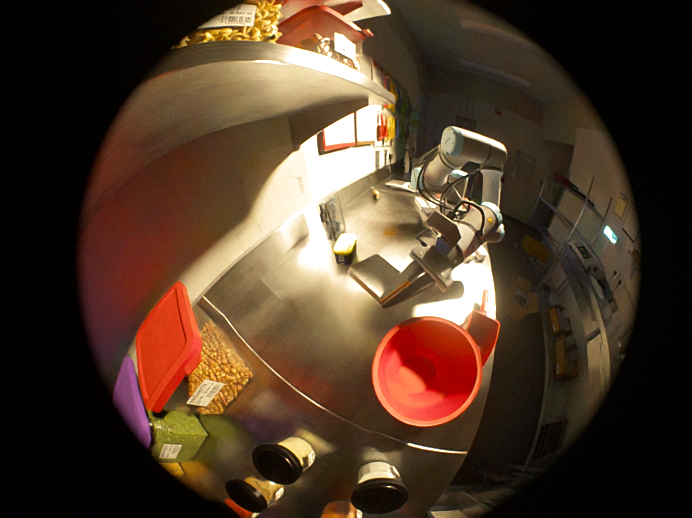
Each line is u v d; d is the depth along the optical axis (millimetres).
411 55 702
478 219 230
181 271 220
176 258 203
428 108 2045
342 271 456
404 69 733
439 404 175
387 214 691
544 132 835
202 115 82
